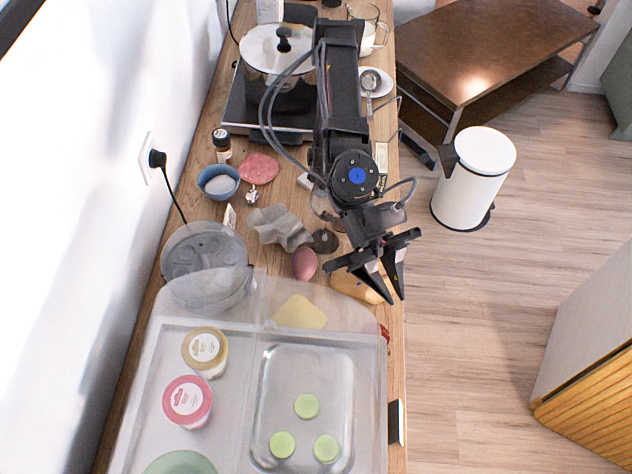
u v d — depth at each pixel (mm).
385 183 1159
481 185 2009
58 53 610
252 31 1263
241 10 1646
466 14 2565
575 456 1733
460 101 2145
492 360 1927
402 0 2585
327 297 1039
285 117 1278
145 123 937
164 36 994
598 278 1759
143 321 981
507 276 2159
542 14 2619
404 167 2501
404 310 2032
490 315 2042
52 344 663
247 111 1282
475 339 1975
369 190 667
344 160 673
